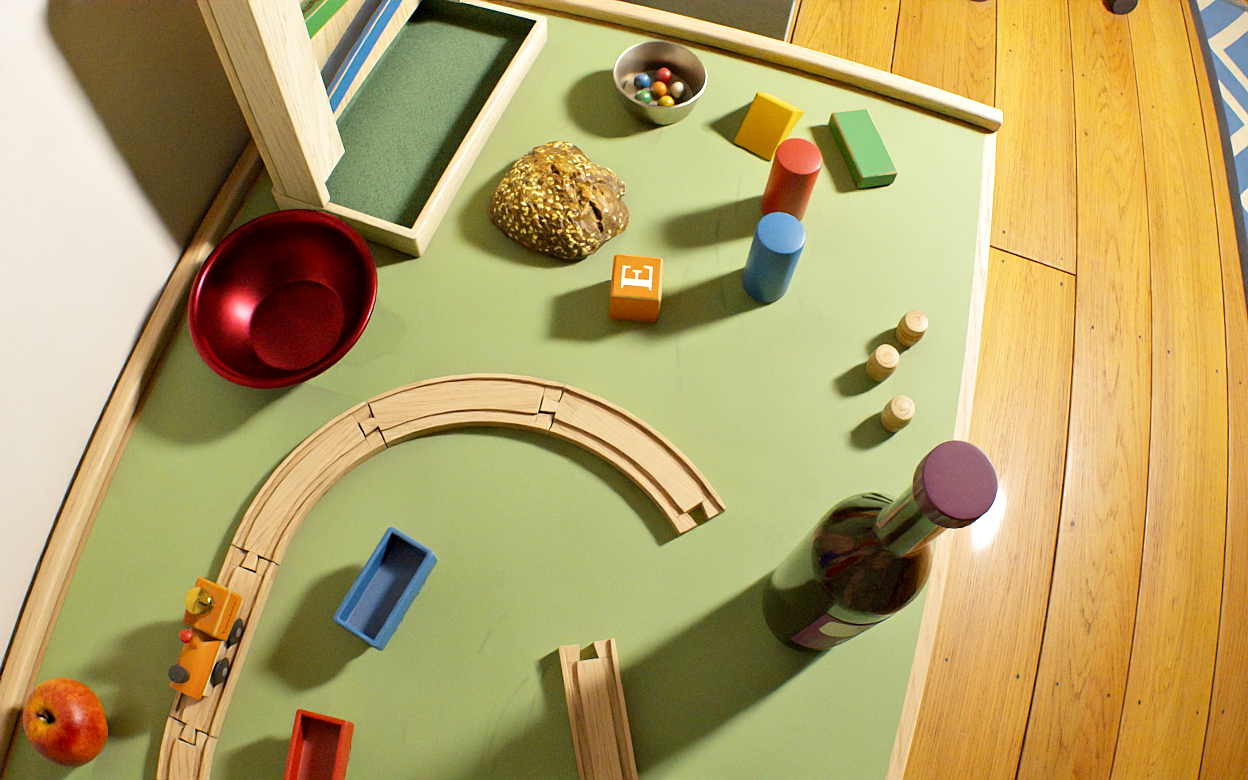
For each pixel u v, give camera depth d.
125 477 0.678
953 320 0.771
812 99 0.869
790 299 0.772
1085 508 1.289
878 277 0.785
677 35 0.889
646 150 0.831
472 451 0.704
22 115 0.497
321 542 0.667
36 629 0.603
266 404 0.712
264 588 0.638
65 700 0.540
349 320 0.740
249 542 0.652
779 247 0.698
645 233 0.793
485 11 0.868
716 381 0.737
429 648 0.639
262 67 0.595
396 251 0.776
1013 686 1.173
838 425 0.725
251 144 0.800
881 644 0.652
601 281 0.771
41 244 0.559
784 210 0.778
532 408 0.708
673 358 0.744
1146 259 1.493
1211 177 1.600
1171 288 1.470
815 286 0.778
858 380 0.743
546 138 0.833
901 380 0.744
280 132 0.667
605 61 0.877
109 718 0.595
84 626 0.623
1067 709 1.157
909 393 0.740
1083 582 1.239
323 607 0.646
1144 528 1.280
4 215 0.510
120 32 0.572
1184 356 1.411
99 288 0.646
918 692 0.637
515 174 0.776
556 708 0.625
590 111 0.848
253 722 0.605
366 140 0.816
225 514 0.671
